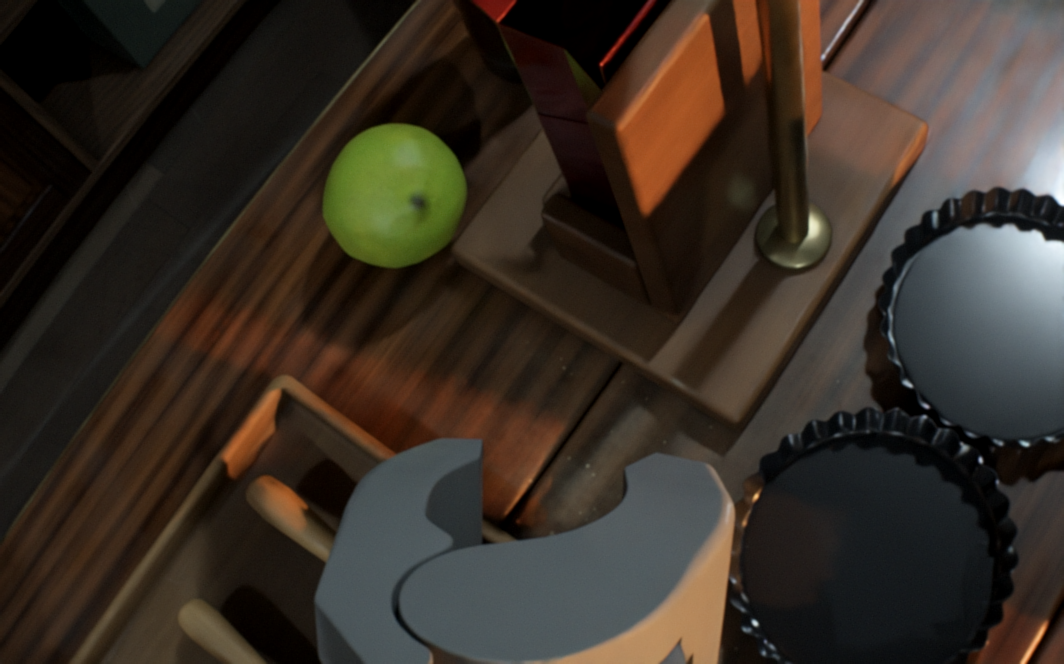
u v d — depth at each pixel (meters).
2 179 1.557
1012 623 0.412
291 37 1.853
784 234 0.465
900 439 0.452
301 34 1.850
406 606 0.196
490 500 0.485
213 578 0.494
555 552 0.216
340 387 0.523
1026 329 0.454
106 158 1.712
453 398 0.508
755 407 0.465
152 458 0.534
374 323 0.532
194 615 0.462
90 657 0.481
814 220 0.471
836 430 0.456
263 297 0.553
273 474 0.507
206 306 0.560
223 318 0.554
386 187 0.481
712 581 0.224
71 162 1.654
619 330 0.482
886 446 0.451
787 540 0.447
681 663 0.202
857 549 0.438
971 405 0.449
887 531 0.438
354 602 0.196
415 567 0.211
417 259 0.505
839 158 0.488
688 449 0.473
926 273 0.475
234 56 1.870
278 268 0.557
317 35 1.840
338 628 0.188
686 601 0.208
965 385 0.452
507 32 0.369
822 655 0.426
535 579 0.206
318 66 1.812
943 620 0.419
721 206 0.443
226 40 1.839
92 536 0.525
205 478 0.497
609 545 0.220
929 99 0.508
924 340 0.464
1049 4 0.512
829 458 0.456
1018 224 0.473
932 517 0.435
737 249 0.483
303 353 0.535
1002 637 0.411
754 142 0.438
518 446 0.492
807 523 0.448
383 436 0.509
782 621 0.435
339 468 0.500
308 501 0.498
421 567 0.209
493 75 0.571
